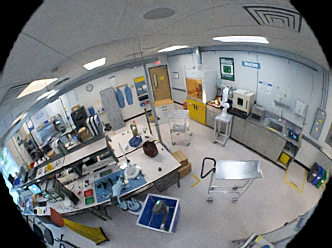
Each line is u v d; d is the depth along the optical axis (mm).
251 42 1504
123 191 1427
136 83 4978
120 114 4654
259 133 2154
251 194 1530
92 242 871
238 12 445
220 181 2084
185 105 5013
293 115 1470
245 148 2684
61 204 969
